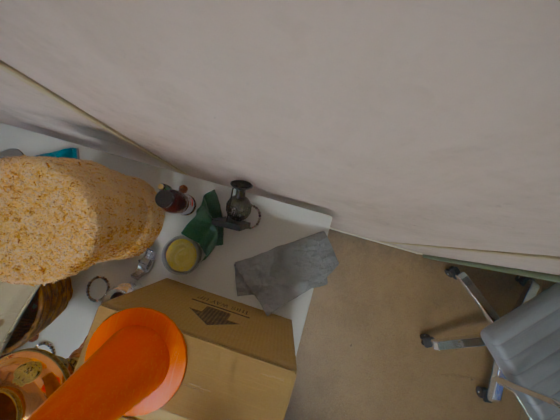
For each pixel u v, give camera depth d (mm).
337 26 117
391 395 1329
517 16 92
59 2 157
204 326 460
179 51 172
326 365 1344
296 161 346
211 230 626
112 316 410
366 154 255
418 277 1387
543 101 126
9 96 451
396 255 1399
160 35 161
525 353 882
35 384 425
